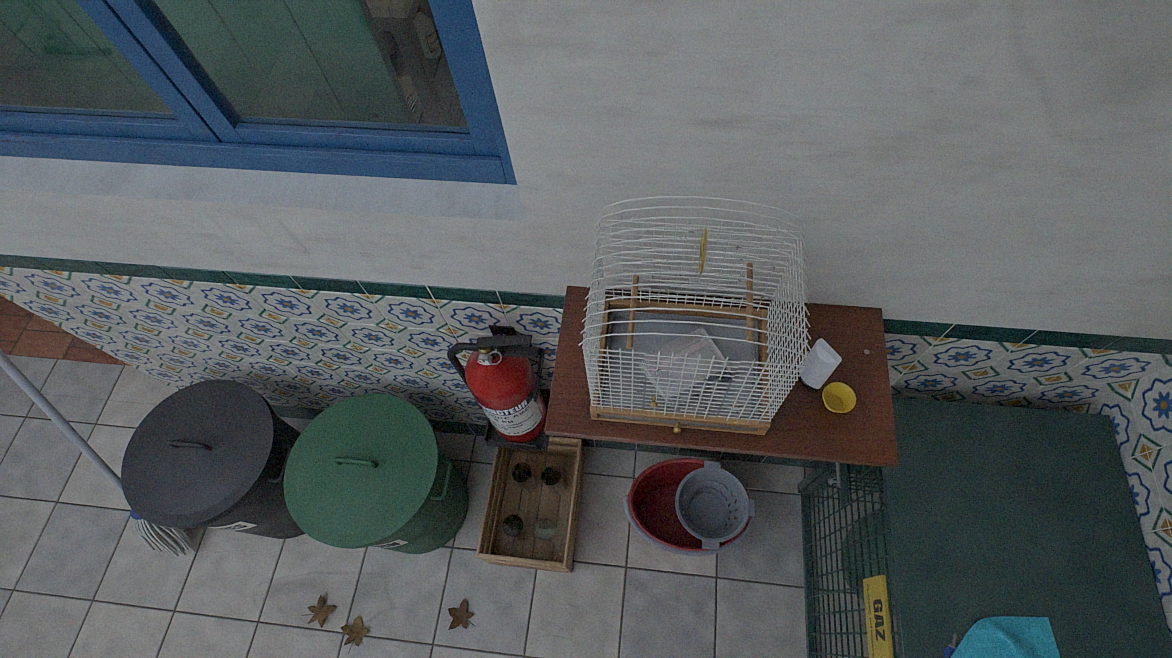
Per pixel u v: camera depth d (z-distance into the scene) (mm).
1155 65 643
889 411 1048
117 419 2363
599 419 1063
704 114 771
